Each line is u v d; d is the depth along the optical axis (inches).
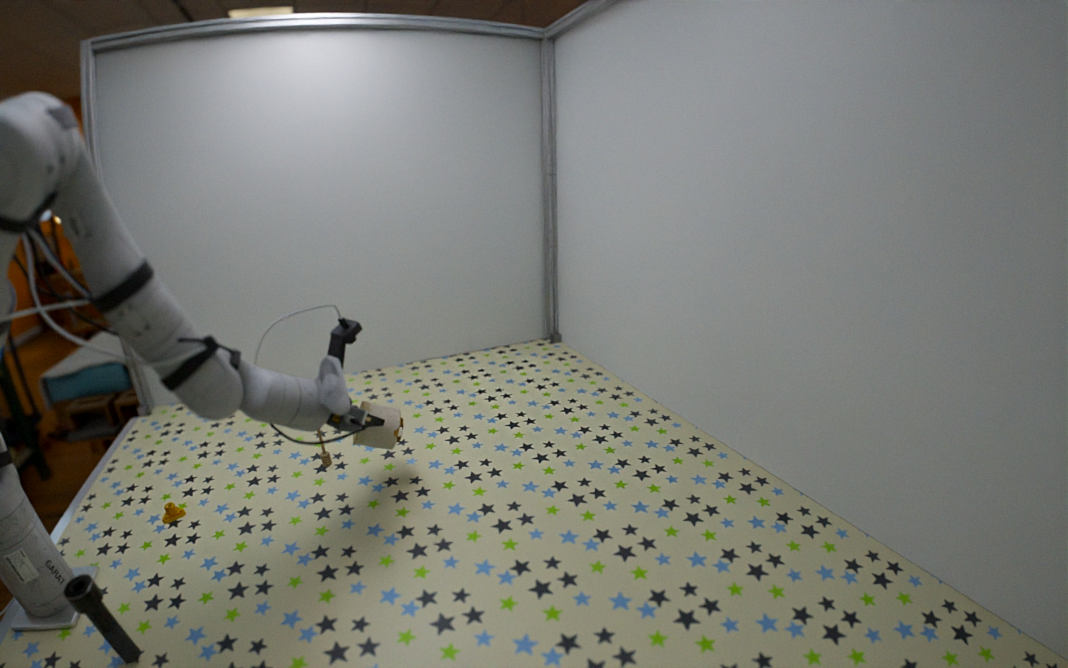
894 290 18.76
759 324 27.84
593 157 42.86
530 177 50.24
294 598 18.83
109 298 11.81
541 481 29.26
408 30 39.57
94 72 26.82
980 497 14.58
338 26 36.21
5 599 33.39
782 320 26.02
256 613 17.49
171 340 14.16
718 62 26.45
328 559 21.79
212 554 20.80
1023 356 12.76
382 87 40.35
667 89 31.59
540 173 50.64
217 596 18.00
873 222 19.28
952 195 15.05
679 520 24.68
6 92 94.83
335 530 24.13
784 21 20.96
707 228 30.91
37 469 60.12
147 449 30.37
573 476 29.67
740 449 30.63
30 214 8.57
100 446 51.59
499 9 135.42
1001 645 11.18
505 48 44.44
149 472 27.40
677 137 31.84
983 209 13.77
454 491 28.29
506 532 24.54
